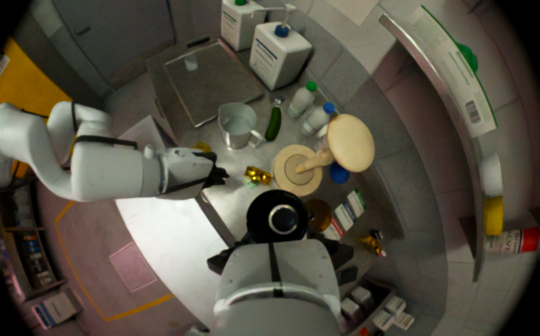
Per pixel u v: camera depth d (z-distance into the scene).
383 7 0.214
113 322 0.741
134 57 1.192
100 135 0.156
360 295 0.827
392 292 0.611
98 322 0.638
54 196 0.886
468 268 0.216
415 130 0.360
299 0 0.390
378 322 0.503
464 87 0.108
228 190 0.545
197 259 0.490
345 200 0.621
